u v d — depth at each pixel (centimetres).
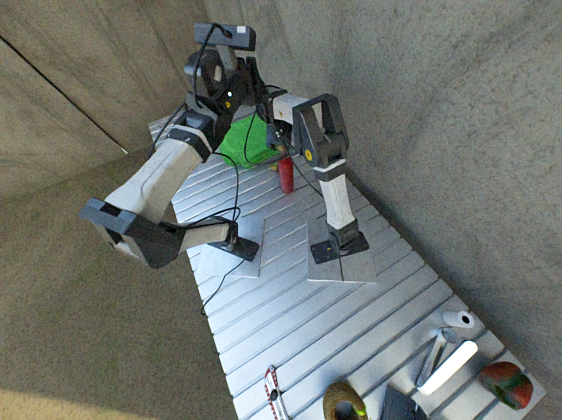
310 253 64.5
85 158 189.9
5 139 151.5
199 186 83.1
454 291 65.2
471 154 42.3
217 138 36.8
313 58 72.1
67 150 177.5
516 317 50.6
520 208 39.2
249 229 70.2
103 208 26.5
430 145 49.2
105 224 25.0
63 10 122.1
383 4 43.5
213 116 34.3
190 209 77.7
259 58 111.8
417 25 39.9
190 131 33.2
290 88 97.1
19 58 125.9
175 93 188.6
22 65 128.6
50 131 161.4
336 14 55.1
